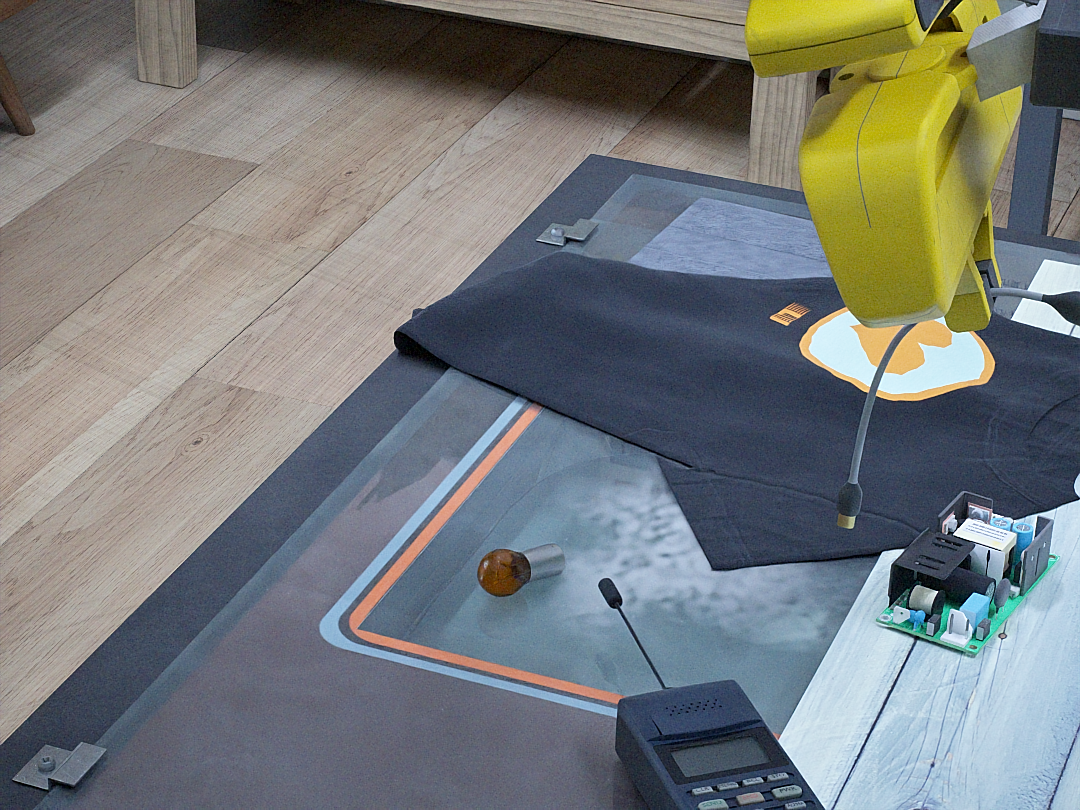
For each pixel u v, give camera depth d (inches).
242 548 51.35
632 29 128.47
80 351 112.91
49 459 104.77
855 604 49.61
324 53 144.36
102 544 99.25
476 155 132.58
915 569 48.45
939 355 57.31
